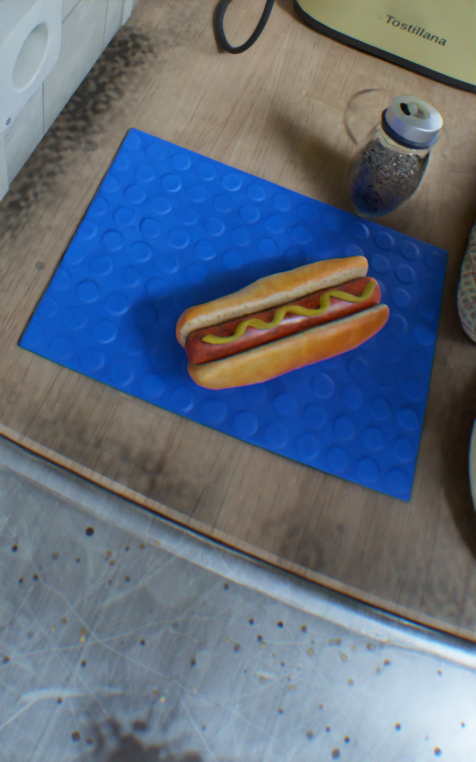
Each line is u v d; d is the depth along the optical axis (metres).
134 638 0.352
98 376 0.441
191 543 0.388
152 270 0.494
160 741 0.319
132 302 0.476
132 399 0.438
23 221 0.504
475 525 0.414
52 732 0.315
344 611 0.373
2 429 0.413
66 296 0.471
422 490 0.425
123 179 0.537
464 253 0.546
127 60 0.617
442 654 0.362
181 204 0.531
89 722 0.321
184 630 0.358
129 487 0.404
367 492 0.421
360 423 0.446
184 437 0.428
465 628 0.373
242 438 0.430
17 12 0.337
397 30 0.631
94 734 0.317
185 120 0.586
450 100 0.650
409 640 0.366
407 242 0.541
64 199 0.522
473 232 0.544
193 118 0.588
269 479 0.419
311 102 0.620
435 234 0.553
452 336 0.498
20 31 0.337
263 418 0.440
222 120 0.592
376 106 0.630
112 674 0.339
